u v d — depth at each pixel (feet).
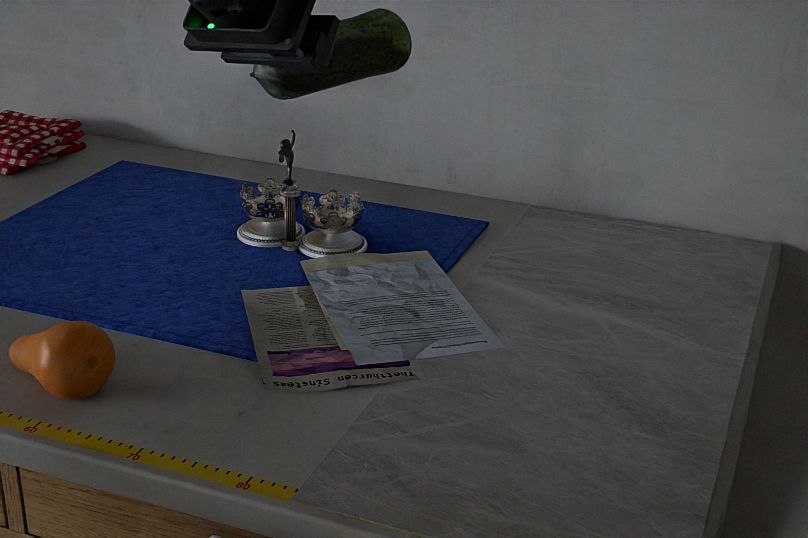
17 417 3.108
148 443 3.007
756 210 4.376
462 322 3.672
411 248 4.211
